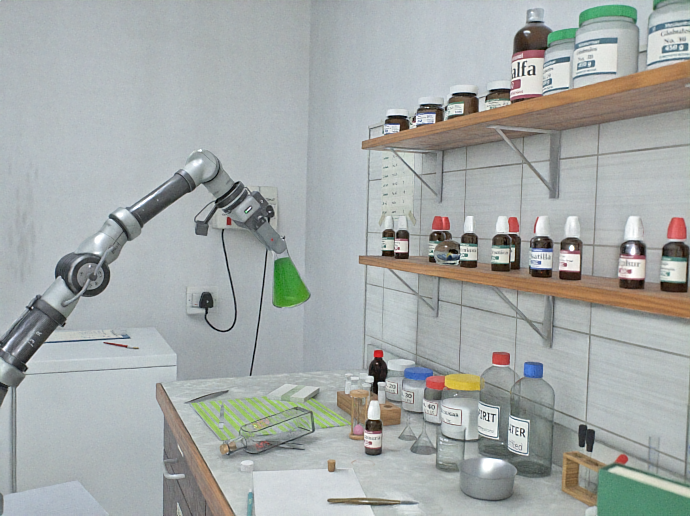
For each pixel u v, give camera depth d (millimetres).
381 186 1879
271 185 2413
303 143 2451
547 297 1221
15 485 1651
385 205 1853
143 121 2229
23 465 1644
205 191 2322
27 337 1099
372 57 1936
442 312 1573
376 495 1034
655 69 796
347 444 1268
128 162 2218
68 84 2134
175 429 1397
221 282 2363
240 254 2383
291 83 2420
